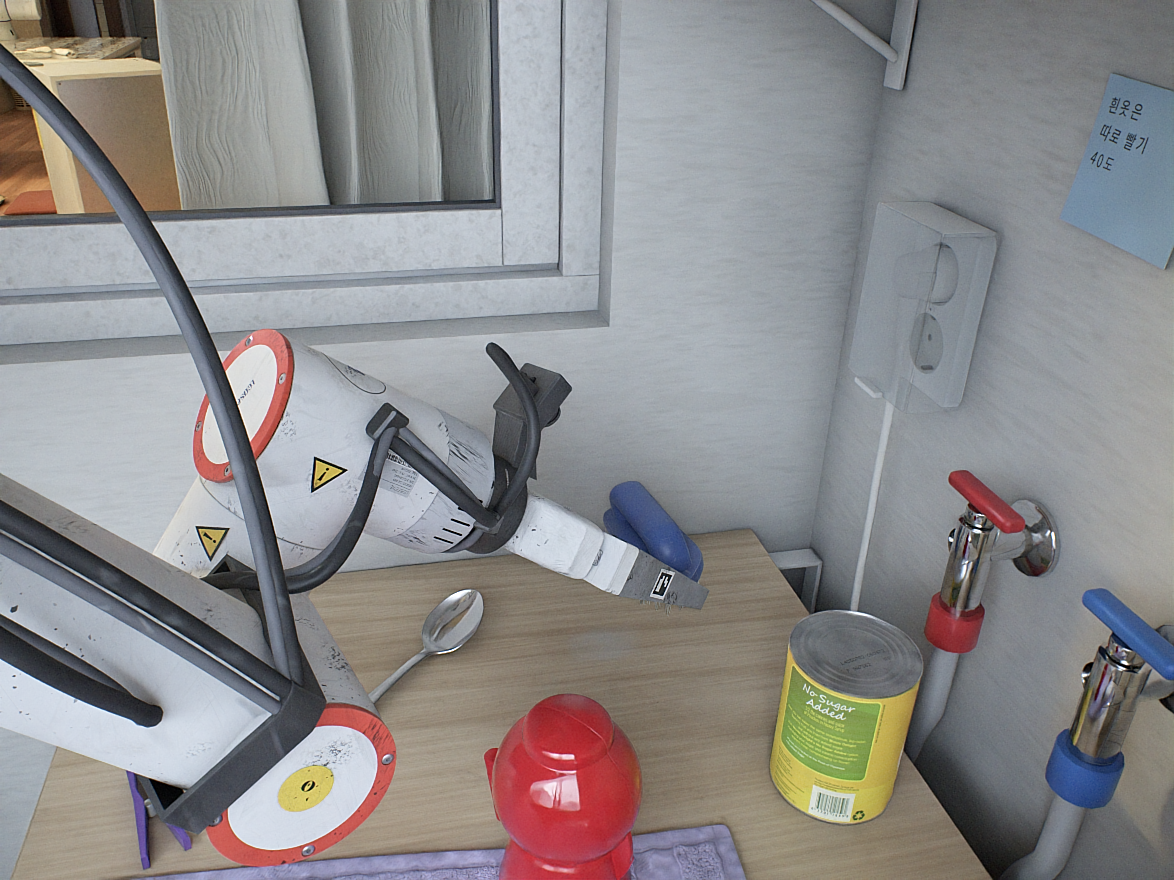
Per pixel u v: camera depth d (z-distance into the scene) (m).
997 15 0.565
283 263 0.706
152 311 0.691
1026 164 0.551
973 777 0.655
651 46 0.645
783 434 0.817
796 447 0.826
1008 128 0.564
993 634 0.619
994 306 0.590
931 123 0.639
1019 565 0.579
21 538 0.284
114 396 0.677
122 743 0.345
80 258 0.674
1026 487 0.575
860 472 0.775
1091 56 0.496
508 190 0.716
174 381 0.681
